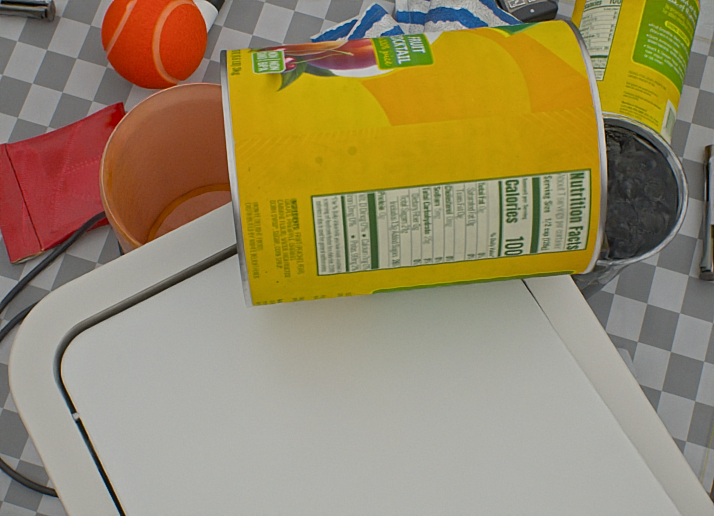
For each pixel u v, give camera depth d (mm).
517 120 341
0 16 823
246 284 352
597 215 348
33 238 768
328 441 380
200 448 381
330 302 400
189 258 405
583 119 341
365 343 393
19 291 763
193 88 652
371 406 384
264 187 337
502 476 372
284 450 379
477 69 347
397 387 386
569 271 370
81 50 817
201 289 405
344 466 376
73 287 402
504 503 368
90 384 393
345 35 807
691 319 767
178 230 408
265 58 354
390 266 353
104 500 381
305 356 393
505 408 381
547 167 342
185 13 763
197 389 390
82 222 770
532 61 348
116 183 656
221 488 375
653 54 740
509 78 345
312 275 353
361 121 340
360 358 391
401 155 339
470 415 381
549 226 349
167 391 390
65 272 769
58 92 807
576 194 344
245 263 346
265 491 374
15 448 735
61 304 400
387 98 342
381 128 339
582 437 376
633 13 747
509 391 384
